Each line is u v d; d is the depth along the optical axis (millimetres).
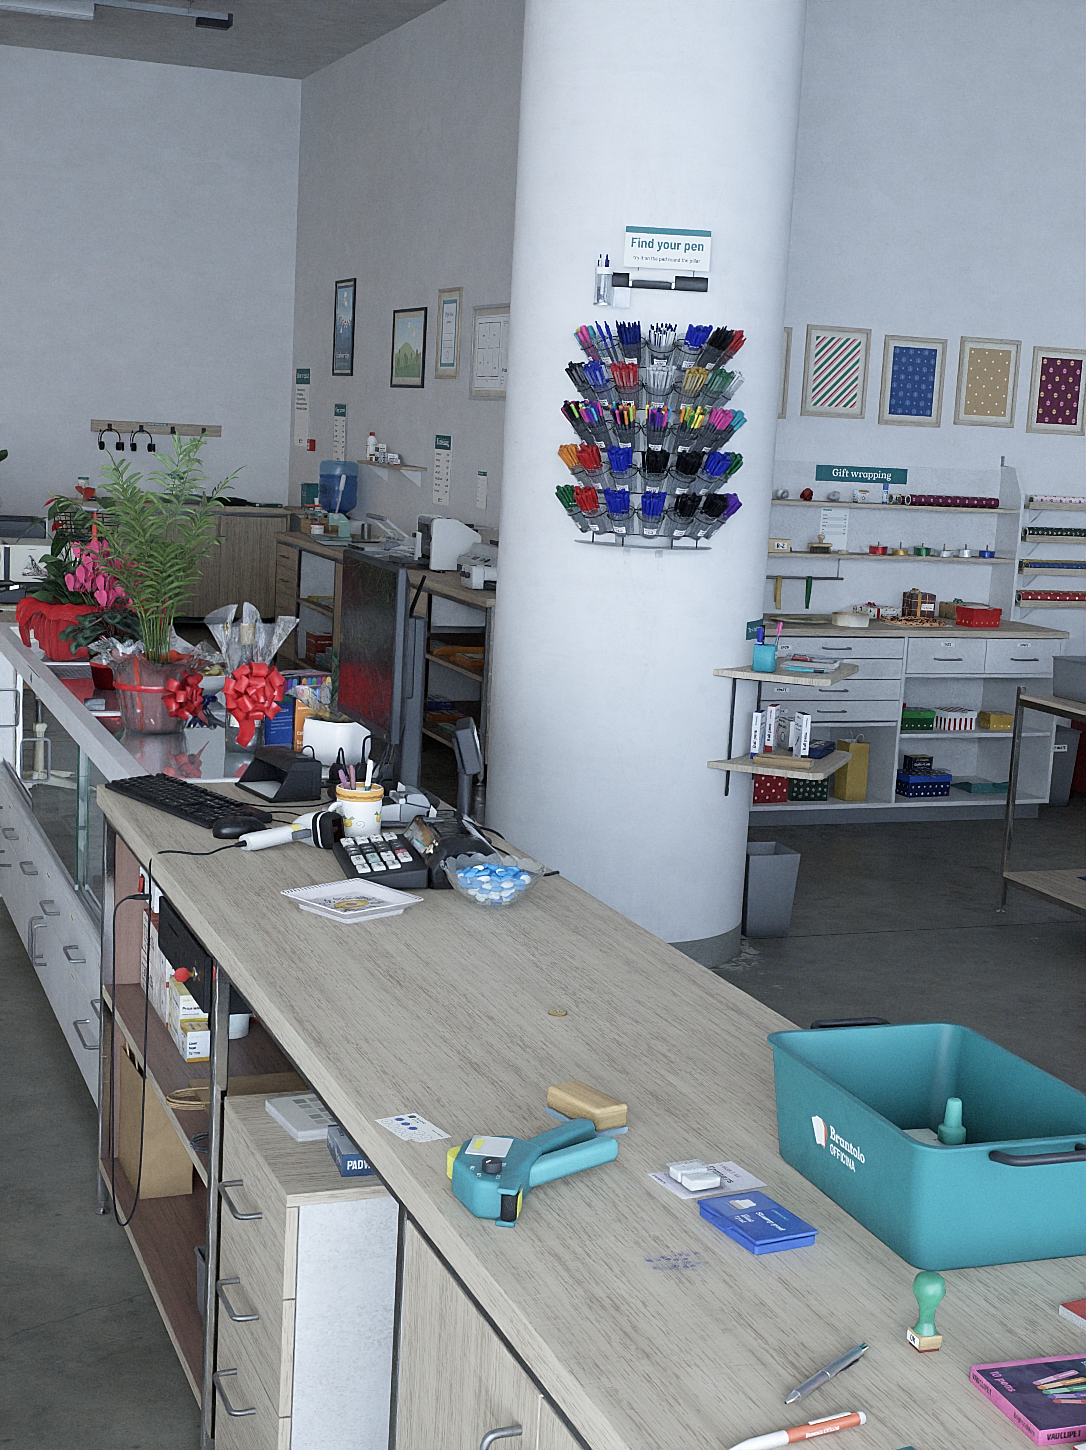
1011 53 9256
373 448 13039
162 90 14681
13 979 5929
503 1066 2504
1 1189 4379
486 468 11260
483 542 11318
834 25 8899
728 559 6228
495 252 11089
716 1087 2469
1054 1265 1991
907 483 9428
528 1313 1821
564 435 6136
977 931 7140
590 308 6042
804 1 6153
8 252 14473
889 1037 2294
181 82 14721
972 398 9485
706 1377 1718
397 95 12774
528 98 6183
